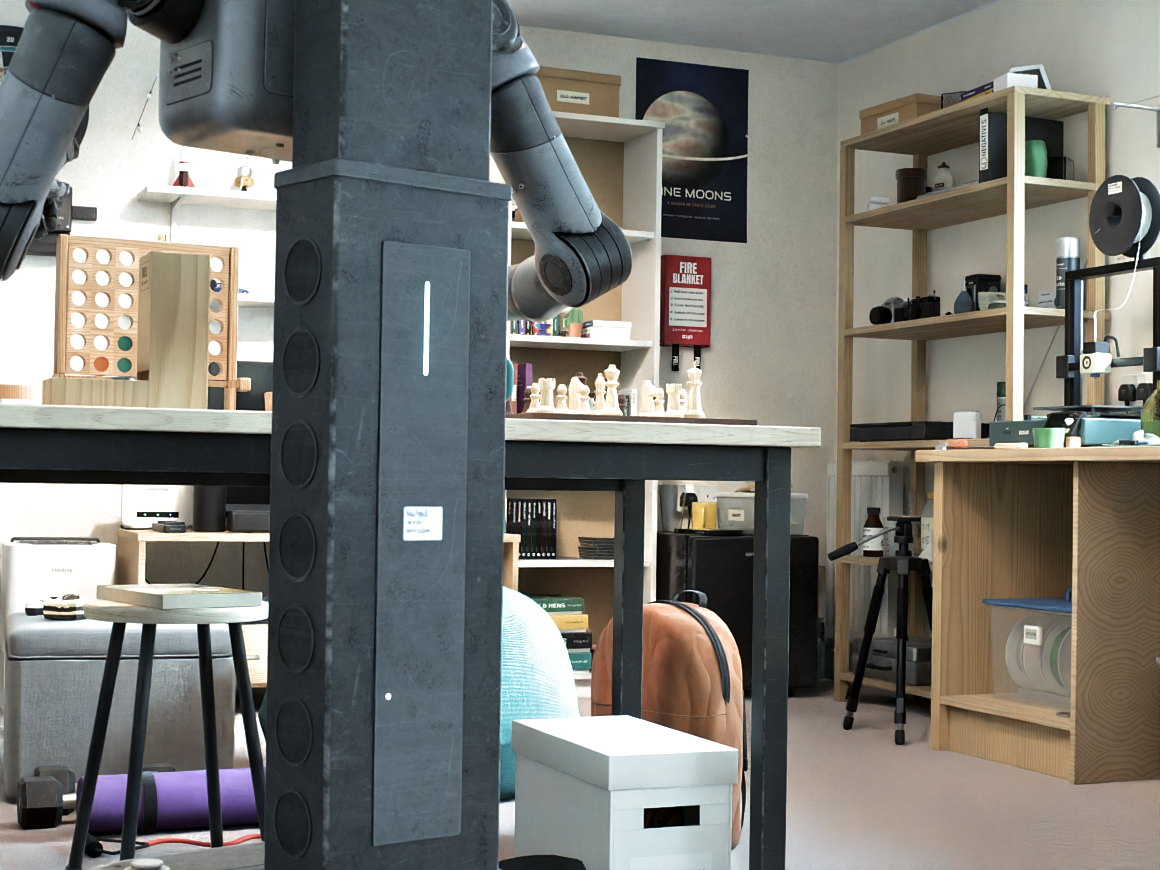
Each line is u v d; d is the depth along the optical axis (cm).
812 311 615.4
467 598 175.0
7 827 332.4
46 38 170.4
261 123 176.3
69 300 257.4
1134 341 475.3
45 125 171.2
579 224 203.4
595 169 582.0
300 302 169.2
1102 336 482.4
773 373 609.1
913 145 549.9
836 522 552.9
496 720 177.3
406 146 172.5
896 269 584.8
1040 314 474.8
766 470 254.8
